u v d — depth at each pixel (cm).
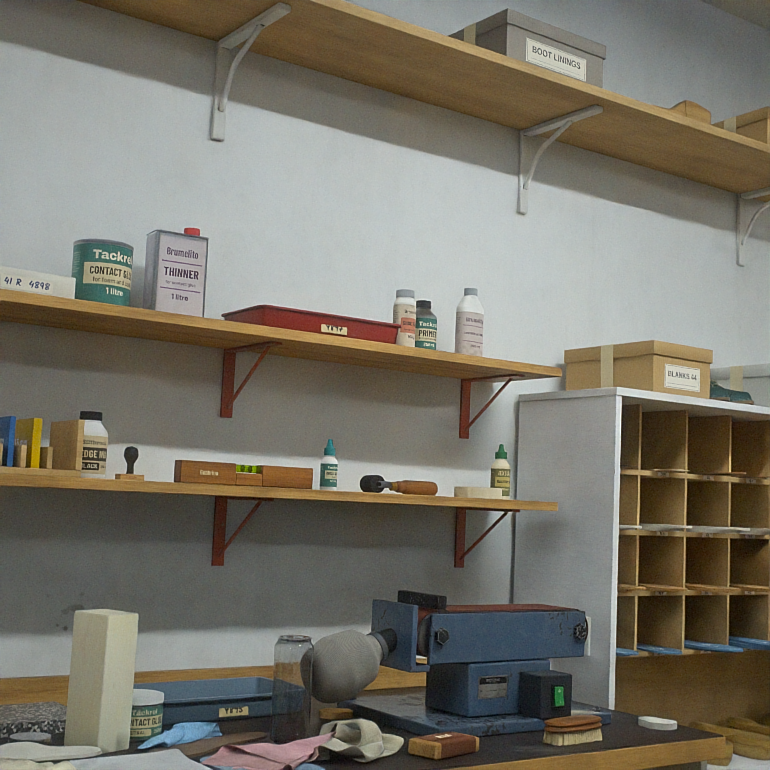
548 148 296.2
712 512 295.6
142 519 227.6
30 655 213.5
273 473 230.4
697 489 300.1
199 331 215.9
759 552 302.4
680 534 280.9
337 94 259.8
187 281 220.9
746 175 320.2
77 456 200.5
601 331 303.5
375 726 188.0
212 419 237.5
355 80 261.6
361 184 262.2
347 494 227.2
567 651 225.1
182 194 236.5
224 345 234.1
